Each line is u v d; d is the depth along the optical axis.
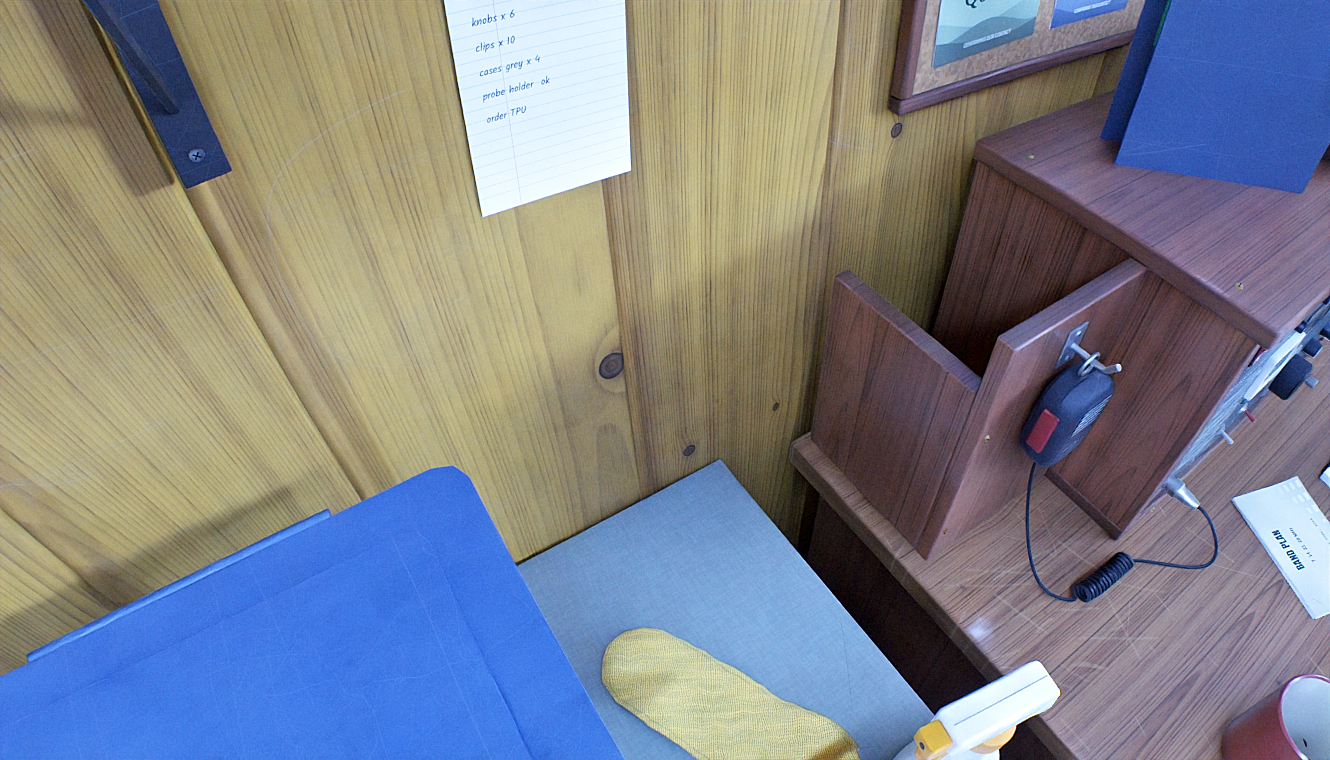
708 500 0.739
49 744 0.346
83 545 0.425
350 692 0.372
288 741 0.353
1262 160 0.561
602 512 0.727
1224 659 0.597
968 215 0.695
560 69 0.409
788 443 0.845
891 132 0.601
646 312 0.585
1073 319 0.505
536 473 0.633
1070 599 0.649
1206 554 0.671
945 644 0.738
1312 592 0.626
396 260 0.432
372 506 0.457
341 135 0.366
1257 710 0.508
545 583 0.683
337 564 0.428
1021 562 0.683
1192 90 0.536
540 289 0.509
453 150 0.408
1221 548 0.674
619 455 0.682
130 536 0.440
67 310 0.335
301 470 0.490
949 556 0.693
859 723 0.582
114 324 0.355
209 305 0.381
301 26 0.320
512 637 0.395
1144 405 0.598
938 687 0.789
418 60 0.363
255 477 0.471
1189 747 0.548
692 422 0.712
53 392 0.355
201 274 0.368
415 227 0.426
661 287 0.572
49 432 0.366
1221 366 0.516
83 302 0.338
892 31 0.527
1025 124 0.651
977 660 0.639
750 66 0.481
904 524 0.698
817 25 0.487
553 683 0.376
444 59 0.371
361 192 0.393
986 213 0.673
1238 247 0.519
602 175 0.474
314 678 0.377
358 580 0.419
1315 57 0.487
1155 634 0.621
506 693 0.373
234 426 0.438
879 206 0.657
